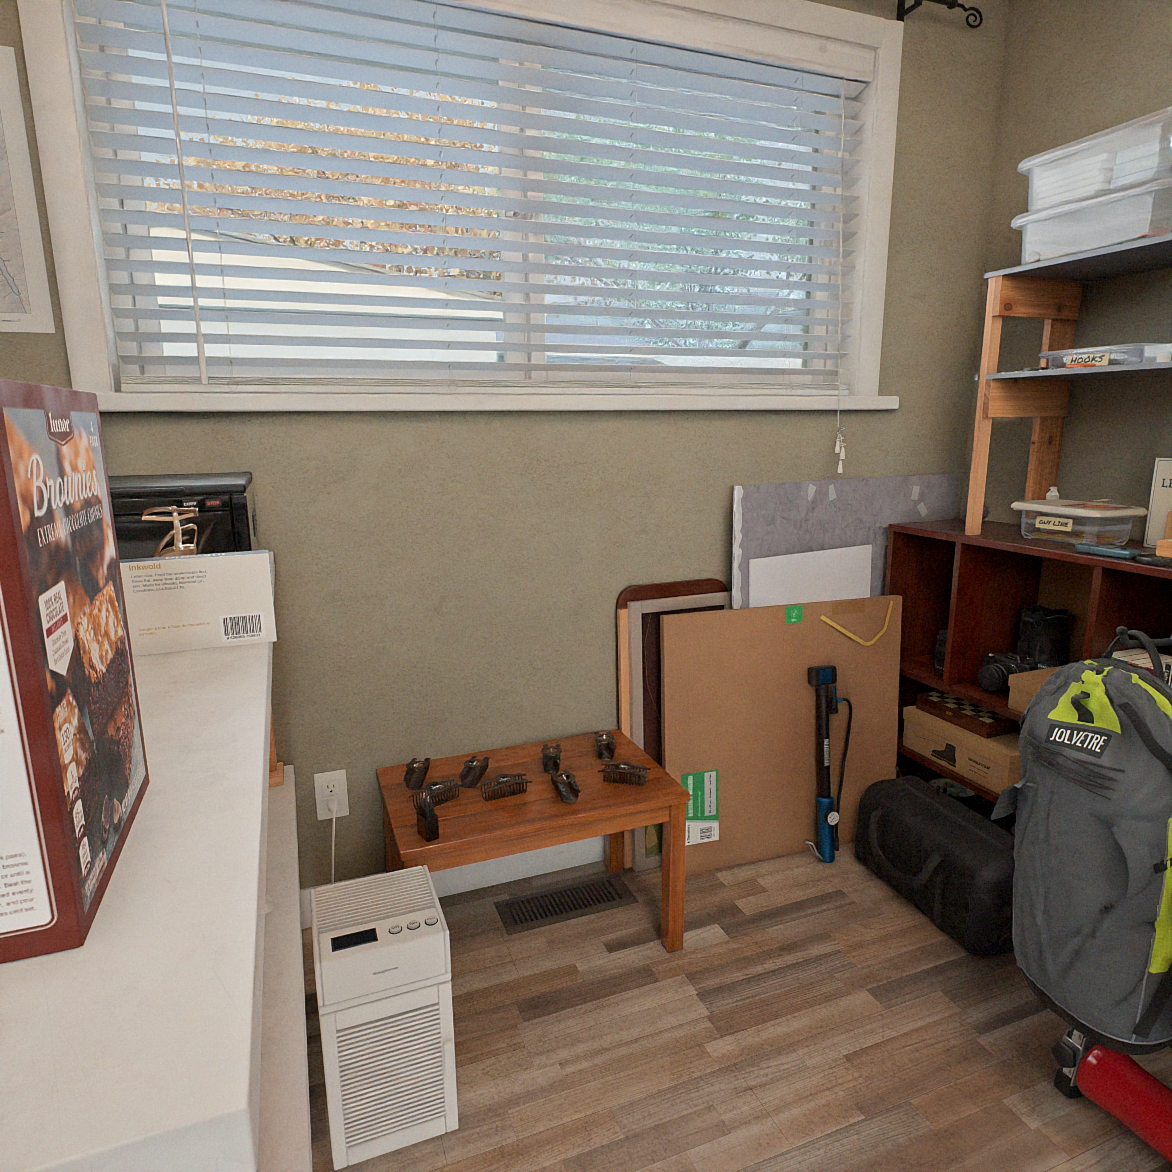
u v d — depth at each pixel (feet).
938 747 6.826
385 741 5.886
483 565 5.902
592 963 5.485
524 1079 4.522
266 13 4.851
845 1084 4.468
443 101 5.229
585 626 6.321
